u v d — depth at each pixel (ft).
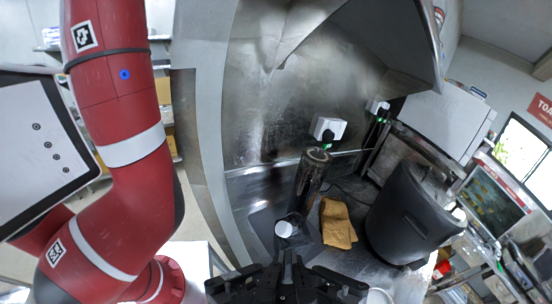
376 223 1.414
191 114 0.668
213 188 1.148
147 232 0.351
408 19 0.380
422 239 0.864
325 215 1.695
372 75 1.415
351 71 1.222
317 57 0.938
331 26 0.772
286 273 1.061
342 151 2.122
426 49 0.560
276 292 0.246
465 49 2.207
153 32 1.550
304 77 1.016
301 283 0.275
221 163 1.066
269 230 1.351
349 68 1.182
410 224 0.941
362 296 0.254
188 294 0.769
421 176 1.201
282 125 1.221
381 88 1.615
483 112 0.953
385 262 1.386
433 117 1.563
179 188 0.597
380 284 1.151
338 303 0.222
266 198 1.610
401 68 1.228
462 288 2.823
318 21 0.432
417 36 0.483
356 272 1.233
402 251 1.129
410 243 1.044
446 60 2.519
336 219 1.683
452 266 3.778
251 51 0.652
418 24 0.376
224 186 1.225
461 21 1.532
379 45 0.903
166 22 1.740
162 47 2.253
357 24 0.671
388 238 1.231
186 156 0.801
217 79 0.652
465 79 2.680
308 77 1.036
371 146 2.665
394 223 1.168
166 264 0.821
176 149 4.142
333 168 2.118
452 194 1.187
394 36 0.626
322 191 2.042
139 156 0.304
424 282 1.196
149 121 0.315
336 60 1.045
